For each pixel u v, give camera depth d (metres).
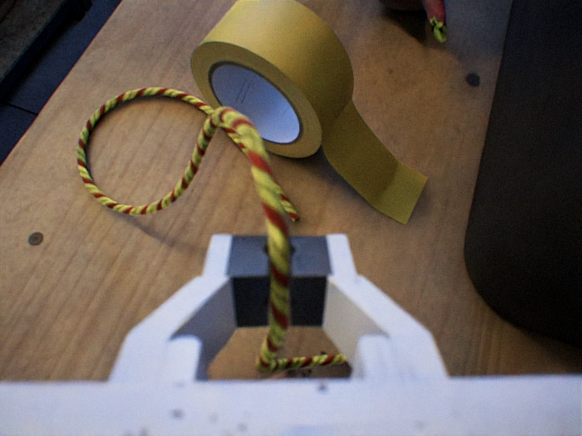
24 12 1.316
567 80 0.152
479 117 0.262
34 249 0.221
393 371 0.064
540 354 0.209
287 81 0.175
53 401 0.051
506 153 0.198
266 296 0.088
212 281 0.082
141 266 0.220
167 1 0.290
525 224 0.154
